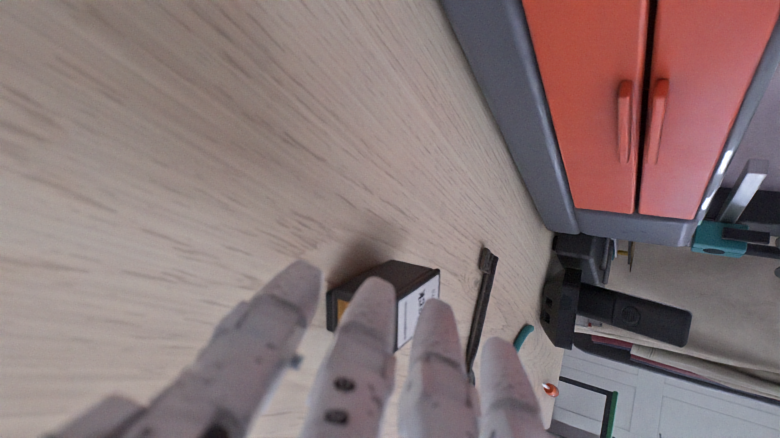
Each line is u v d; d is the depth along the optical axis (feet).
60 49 0.302
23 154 0.292
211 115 0.408
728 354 3.402
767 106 2.843
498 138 1.134
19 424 0.312
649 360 4.297
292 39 0.481
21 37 0.284
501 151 1.170
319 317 0.589
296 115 0.501
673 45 0.652
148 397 0.392
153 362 0.392
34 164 0.298
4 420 0.304
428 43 0.745
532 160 1.154
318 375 0.279
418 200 0.792
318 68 0.522
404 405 0.306
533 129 0.999
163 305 0.392
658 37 0.647
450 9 0.712
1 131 0.281
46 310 0.316
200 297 0.424
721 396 10.837
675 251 3.841
